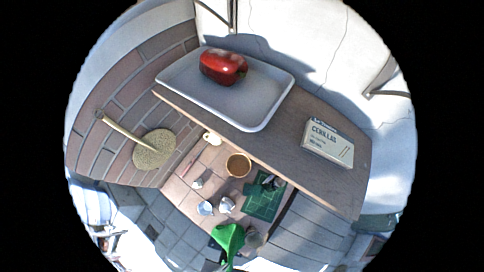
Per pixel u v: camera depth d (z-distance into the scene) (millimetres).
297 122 211
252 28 190
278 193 562
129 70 176
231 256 313
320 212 566
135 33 119
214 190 569
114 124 202
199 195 557
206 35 259
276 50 211
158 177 503
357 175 170
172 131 445
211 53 197
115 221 718
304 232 526
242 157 591
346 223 516
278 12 131
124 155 281
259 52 238
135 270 681
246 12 158
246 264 1000
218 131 202
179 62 256
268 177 563
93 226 488
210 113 216
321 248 470
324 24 106
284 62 226
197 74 262
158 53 216
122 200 888
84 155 136
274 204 541
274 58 232
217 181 586
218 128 204
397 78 56
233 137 198
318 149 169
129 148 291
